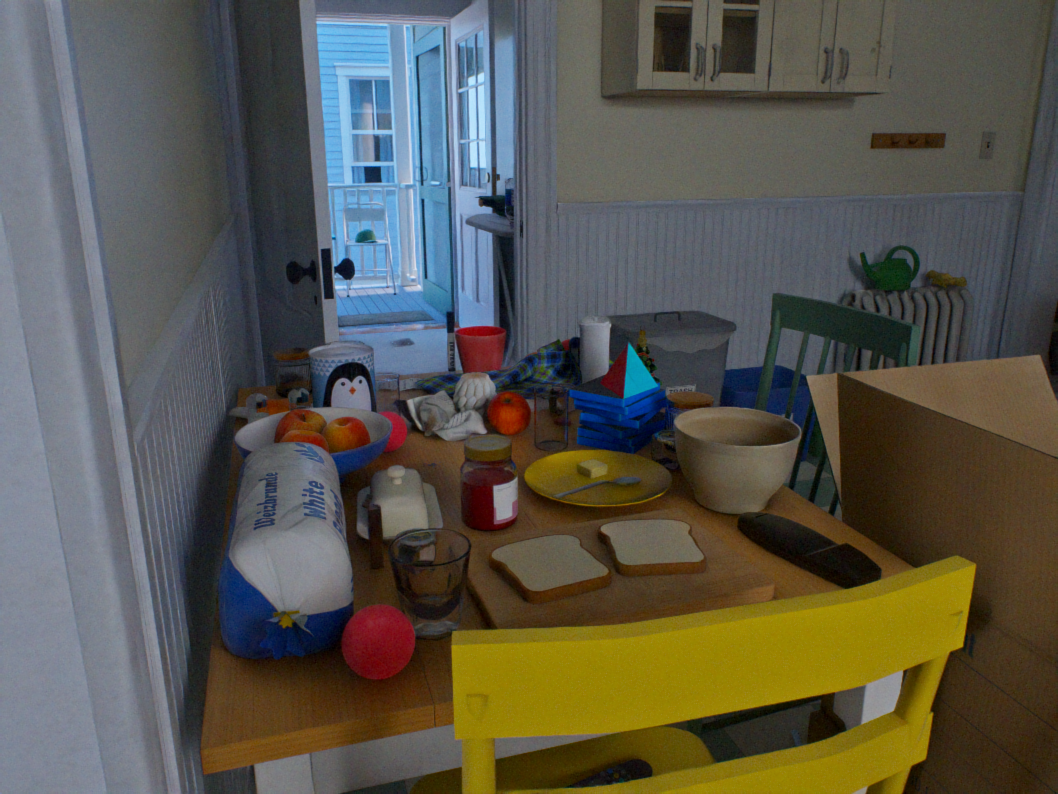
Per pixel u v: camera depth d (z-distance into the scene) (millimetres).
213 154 2042
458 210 5618
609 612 804
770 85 2852
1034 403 1269
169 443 815
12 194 386
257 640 730
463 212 5479
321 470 909
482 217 4334
